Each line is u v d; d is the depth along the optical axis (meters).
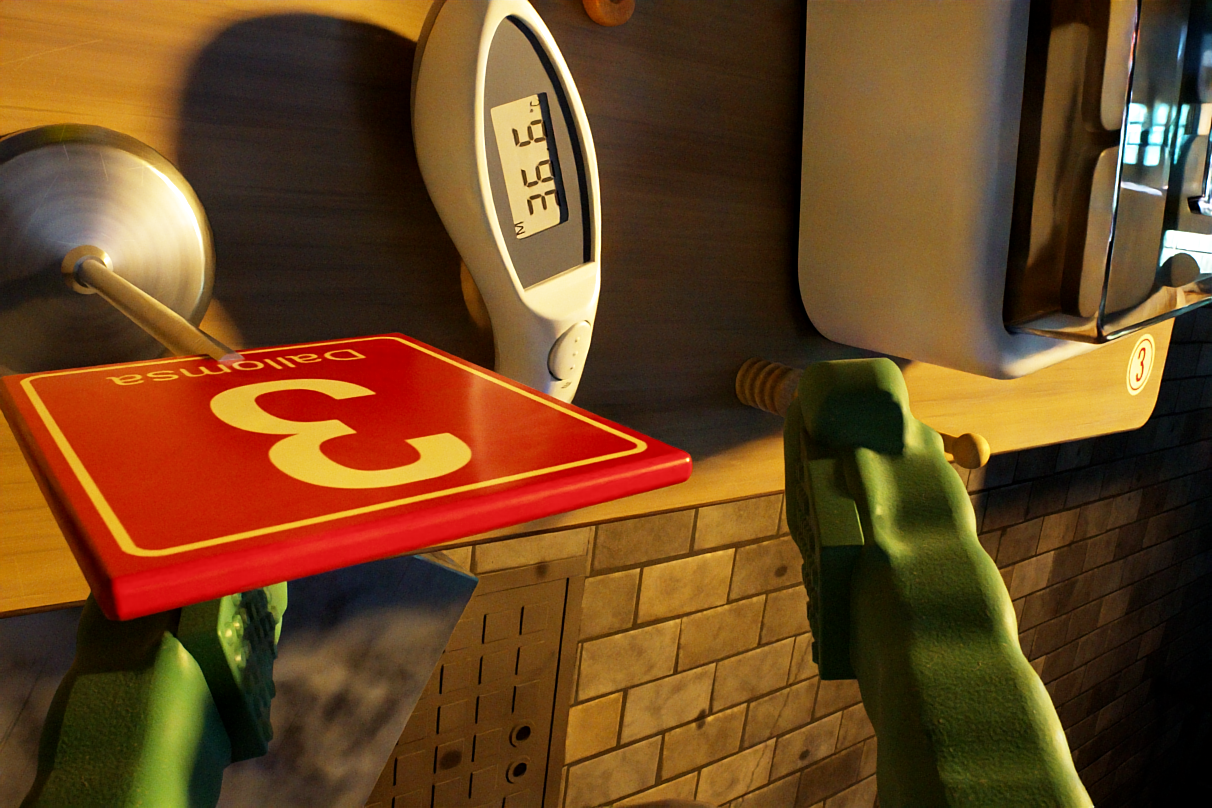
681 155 0.354
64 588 0.254
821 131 0.375
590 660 1.467
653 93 0.340
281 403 0.123
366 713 0.545
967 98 0.322
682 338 0.376
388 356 0.149
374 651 0.539
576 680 1.461
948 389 0.505
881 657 0.105
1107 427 0.648
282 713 0.511
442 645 0.568
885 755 0.096
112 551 0.080
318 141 0.270
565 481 0.102
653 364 0.370
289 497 0.093
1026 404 0.565
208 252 0.253
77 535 0.083
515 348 0.291
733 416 0.404
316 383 0.133
